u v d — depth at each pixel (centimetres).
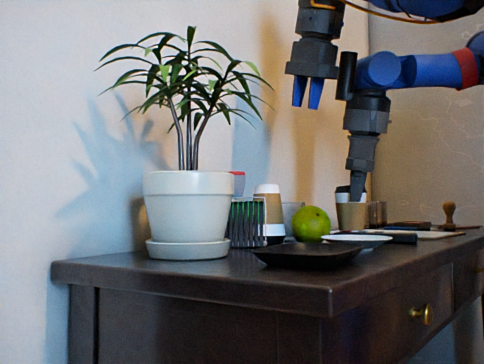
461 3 73.4
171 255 64.3
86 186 72.1
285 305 45.9
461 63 98.2
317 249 68.7
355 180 98.0
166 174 64.1
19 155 63.8
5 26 63.0
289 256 55.7
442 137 157.6
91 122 73.2
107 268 59.9
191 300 55.6
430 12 75.1
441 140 157.7
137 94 81.1
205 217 64.9
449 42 157.6
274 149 117.1
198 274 52.3
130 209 78.9
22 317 63.4
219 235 67.2
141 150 81.3
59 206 68.3
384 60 93.7
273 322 49.5
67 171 69.5
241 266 58.1
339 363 49.1
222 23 101.4
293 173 124.5
